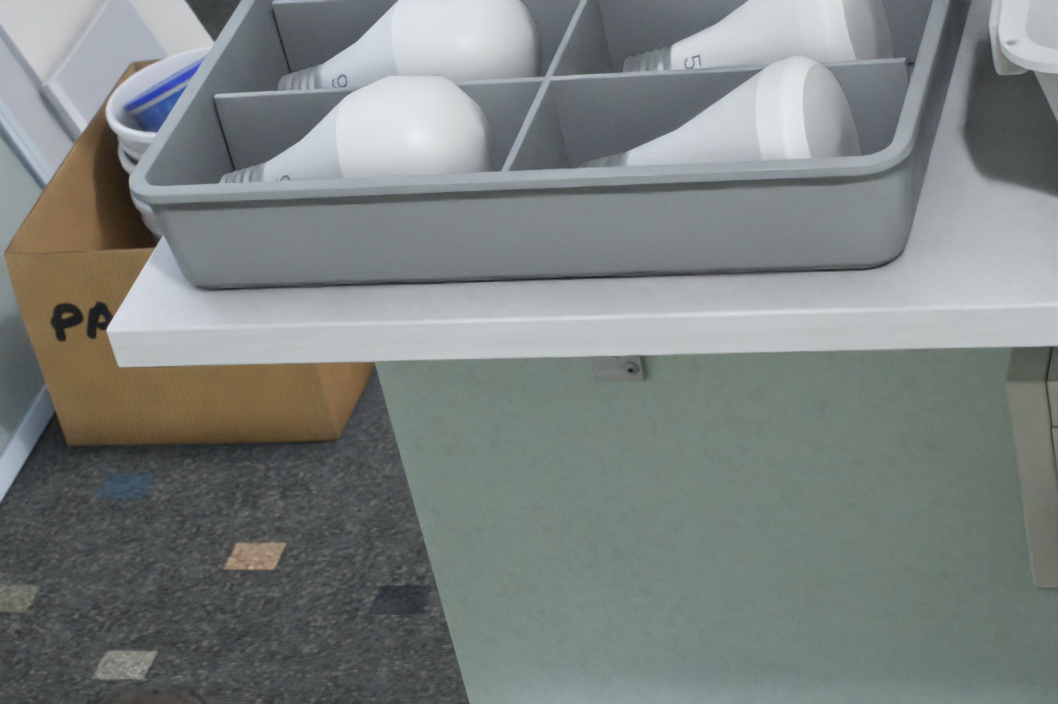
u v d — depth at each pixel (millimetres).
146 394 3442
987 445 1398
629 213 1072
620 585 1503
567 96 1134
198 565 3276
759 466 1438
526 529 1497
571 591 1513
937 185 1105
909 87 1066
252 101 1170
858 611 1475
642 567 1493
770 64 1077
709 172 1047
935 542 1439
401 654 3083
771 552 1467
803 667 1505
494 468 1479
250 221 1115
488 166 1121
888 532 1442
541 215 1082
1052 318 1033
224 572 3257
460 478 1488
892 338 1054
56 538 3371
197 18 4353
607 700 1551
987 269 1054
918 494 1424
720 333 1071
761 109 1054
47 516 3409
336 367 3411
